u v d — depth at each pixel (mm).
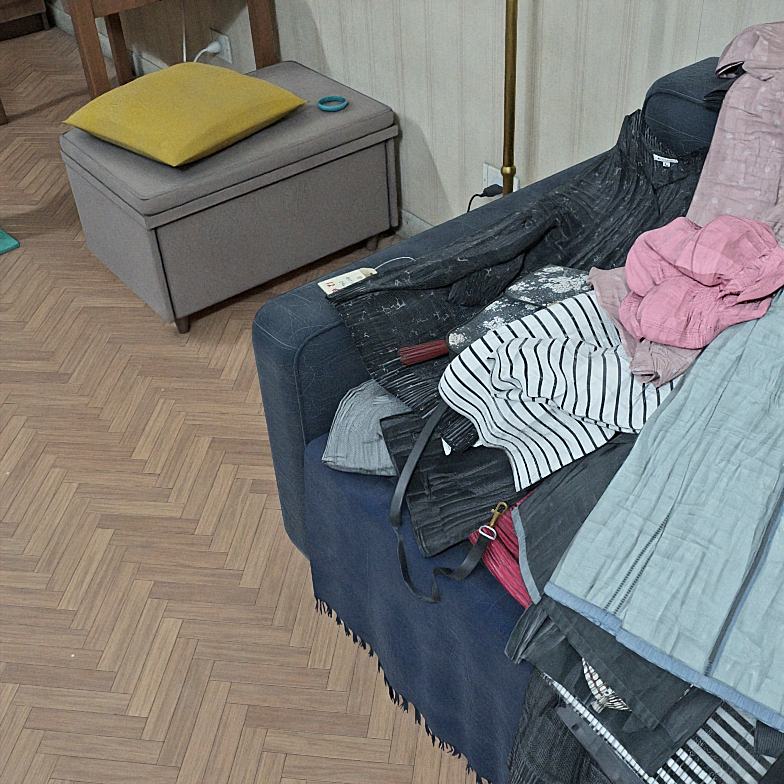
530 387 1158
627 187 1622
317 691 1645
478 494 1332
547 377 1161
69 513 2000
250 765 1547
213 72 2408
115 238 2419
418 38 2365
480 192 2422
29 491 2056
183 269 2325
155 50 3633
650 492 1069
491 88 2230
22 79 3883
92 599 1823
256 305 2551
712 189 1432
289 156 2335
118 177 2251
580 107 2033
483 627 1240
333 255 2723
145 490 2041
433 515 1322
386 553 1383
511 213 1598
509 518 1278
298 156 2351
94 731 1608
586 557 1080
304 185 2425
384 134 2482
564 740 1102
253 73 2684
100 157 2333
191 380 2320
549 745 1117
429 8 2287
